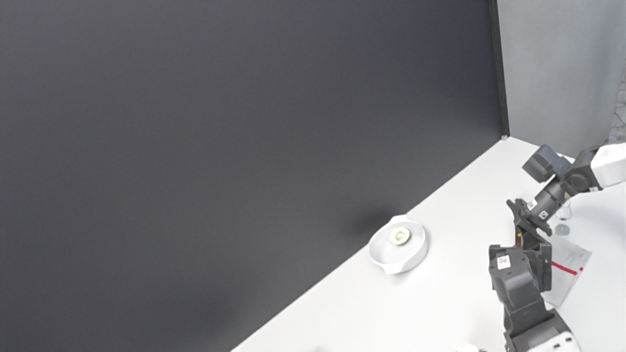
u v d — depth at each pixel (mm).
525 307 356
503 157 1077
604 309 643
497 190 947
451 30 763
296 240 647
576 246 766
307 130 578
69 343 430
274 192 573
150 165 426
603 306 648
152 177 432
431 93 791
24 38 315
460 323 639
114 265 436
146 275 469
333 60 566
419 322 646
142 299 477
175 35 398
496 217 861
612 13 1631
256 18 456
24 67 321
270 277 632
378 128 703
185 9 396
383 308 675
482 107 990
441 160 928
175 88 416
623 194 899
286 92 525
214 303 564
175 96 419
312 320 664
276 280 646
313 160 609
